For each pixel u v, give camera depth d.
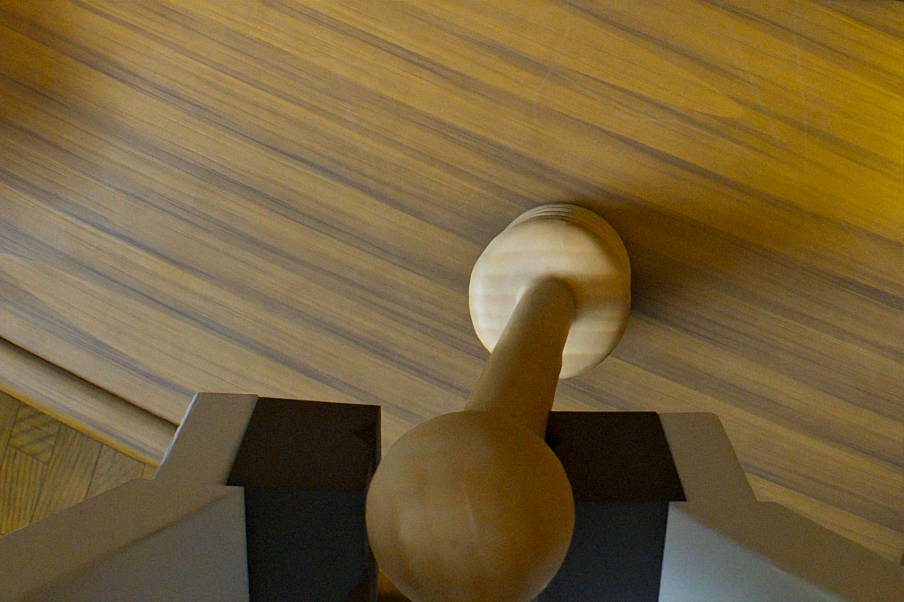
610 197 0.173
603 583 0.080
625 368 0.173
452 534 0.062
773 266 0.174
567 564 0.080
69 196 0.170
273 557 0.076
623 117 0.173
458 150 0.172
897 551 0.175
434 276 0.172
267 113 0.171
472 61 0.172
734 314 0.174
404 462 0.065
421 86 0.172
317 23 0.171
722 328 0.174
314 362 0.172
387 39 0.171
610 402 0.173
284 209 0.171
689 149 0.173
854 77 0.174
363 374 0.172
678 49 0.173
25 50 0.170
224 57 0.171
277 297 0.172
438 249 0.172
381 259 0.172
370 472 0.081
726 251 0.173
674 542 0.079
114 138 0.170
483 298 0.146
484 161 0.172
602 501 0.079
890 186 0.174
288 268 0.172
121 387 0.171
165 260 0.171
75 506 0.068
